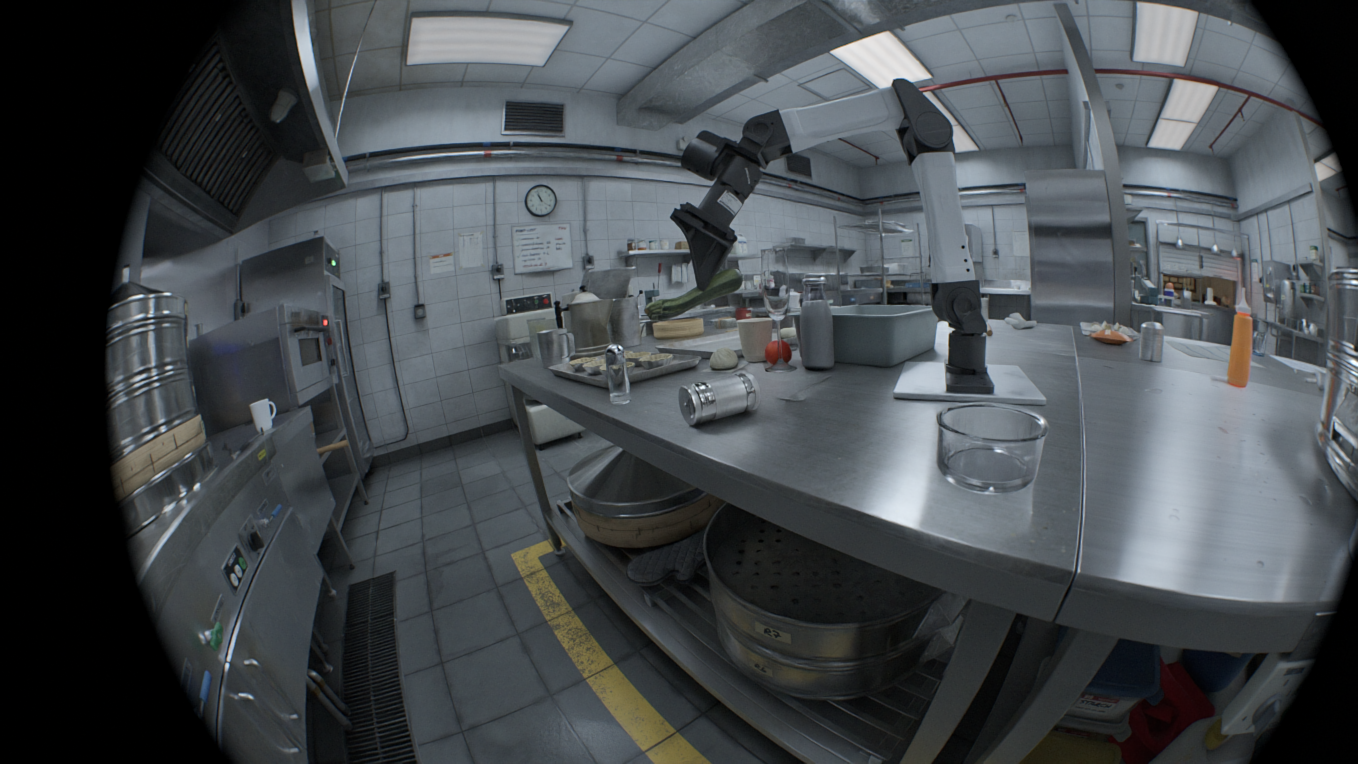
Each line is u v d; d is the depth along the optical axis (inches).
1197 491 6.48
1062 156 155.26
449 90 84.31
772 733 20.65
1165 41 31.05
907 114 17.49
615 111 131.34
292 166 36.74
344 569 41.70
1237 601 2.39
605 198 136.76
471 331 109.93
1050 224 78.13
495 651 34.75
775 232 204.68
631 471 44.66
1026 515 8.74
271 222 49.76
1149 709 9.75
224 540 8.29
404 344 93.83
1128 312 67.16
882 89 17.78
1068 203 72.50
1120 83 70.36
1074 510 8.27
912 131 17.93
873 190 256.42
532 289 123.24
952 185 18.70
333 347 61.66
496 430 119.19
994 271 210.50
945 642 22.11
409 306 93.48
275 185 34.41
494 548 56.50
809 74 123.47
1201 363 19.97
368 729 16.45
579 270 134.63
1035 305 87.29
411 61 58.91
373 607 36.00
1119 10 34.23
